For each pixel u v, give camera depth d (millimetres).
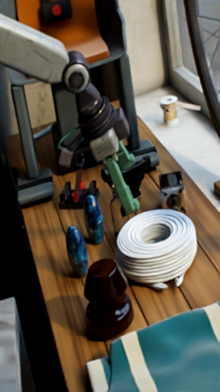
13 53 949
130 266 1174
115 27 1660
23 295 2148
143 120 1866
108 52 1560
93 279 1041
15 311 1330
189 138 1695
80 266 1223
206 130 1716
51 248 1365
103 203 1486
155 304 1130
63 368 1036
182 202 1362
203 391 900
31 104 2324
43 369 1938
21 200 1524
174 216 1250
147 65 2033
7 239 2445
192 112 1842
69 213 1480
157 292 1158
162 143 1703
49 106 2346
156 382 939
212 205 1376
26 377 1398
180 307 1107
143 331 994
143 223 1254
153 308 1121
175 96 1979
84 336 1095
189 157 1599
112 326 1050
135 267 1166
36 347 2035
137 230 1239
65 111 1613
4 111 2302
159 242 1269
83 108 1021
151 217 1264
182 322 1007
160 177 1416
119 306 1063
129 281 1205
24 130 1543
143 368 968
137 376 958
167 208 1364
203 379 920
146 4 1966
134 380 954
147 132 1782
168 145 1684
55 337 1108
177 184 1366
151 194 1475
